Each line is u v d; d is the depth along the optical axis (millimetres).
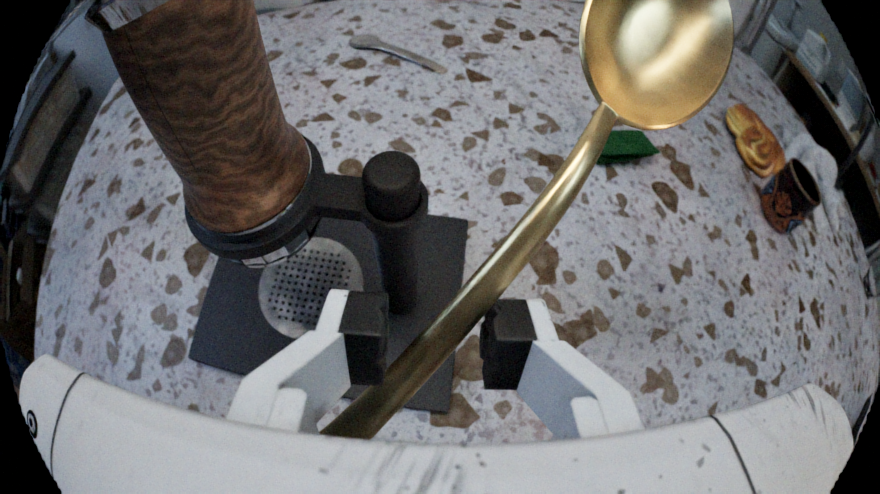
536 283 352
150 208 356
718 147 486
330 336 76
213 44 93
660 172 439
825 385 307
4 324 492
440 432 284
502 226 378
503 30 561
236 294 304
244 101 121
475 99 465
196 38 86
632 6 96
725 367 322
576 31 592
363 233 343
